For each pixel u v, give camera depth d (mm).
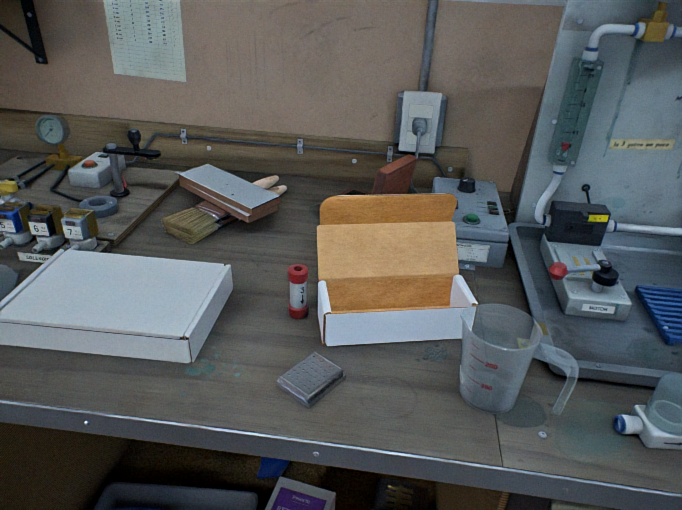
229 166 1111
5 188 848
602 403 589
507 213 991
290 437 533
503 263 836
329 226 692
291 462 1190
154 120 1114
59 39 1057
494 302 744
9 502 836
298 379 579
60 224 783
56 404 557
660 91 775
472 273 807
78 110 1126
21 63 1092
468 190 910
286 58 1016
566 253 792
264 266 801
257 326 678
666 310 722
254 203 860
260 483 1142
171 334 599
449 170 1049
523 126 1021
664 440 531
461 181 911
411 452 522
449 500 936
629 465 521
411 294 709
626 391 607
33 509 897
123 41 1040
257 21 990
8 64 1096
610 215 796
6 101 1138
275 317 695
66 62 1078
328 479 1157
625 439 548
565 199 873
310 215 952
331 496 1017
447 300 723
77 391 573
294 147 1065
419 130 959
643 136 808
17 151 1155
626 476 510
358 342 651
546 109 807
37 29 1049
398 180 881
